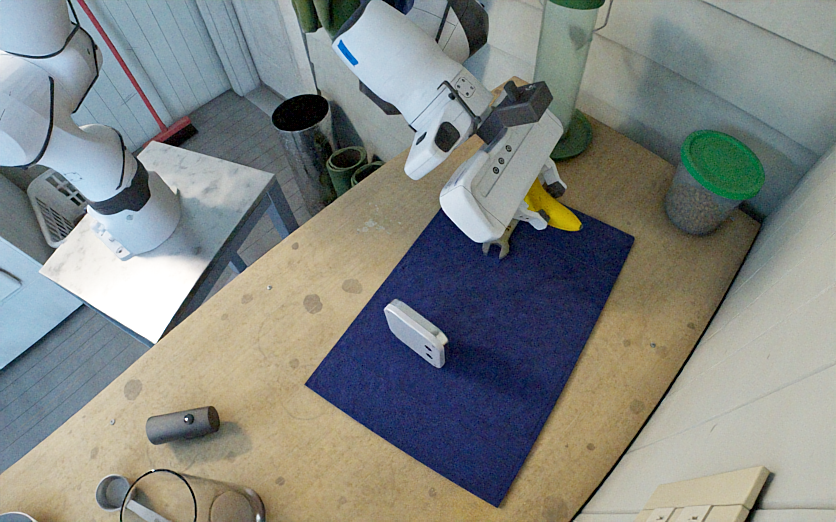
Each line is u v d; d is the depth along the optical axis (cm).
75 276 72.5
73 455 43.7
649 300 53.0
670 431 35.2
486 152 47.6
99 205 63.9
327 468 43.8
